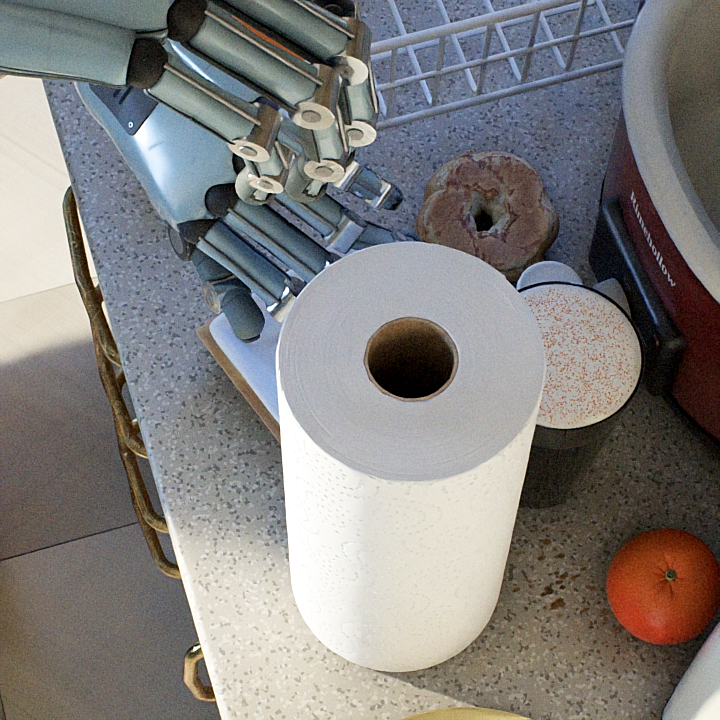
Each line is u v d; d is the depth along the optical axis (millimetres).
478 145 1270
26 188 2312
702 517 1158
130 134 975
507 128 1275
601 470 1171
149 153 969
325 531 956
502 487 916
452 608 1034
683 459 1174
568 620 1130
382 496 882
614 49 1302
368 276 909
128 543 2119
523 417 878
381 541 932
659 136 1054
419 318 900
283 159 689
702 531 1154
